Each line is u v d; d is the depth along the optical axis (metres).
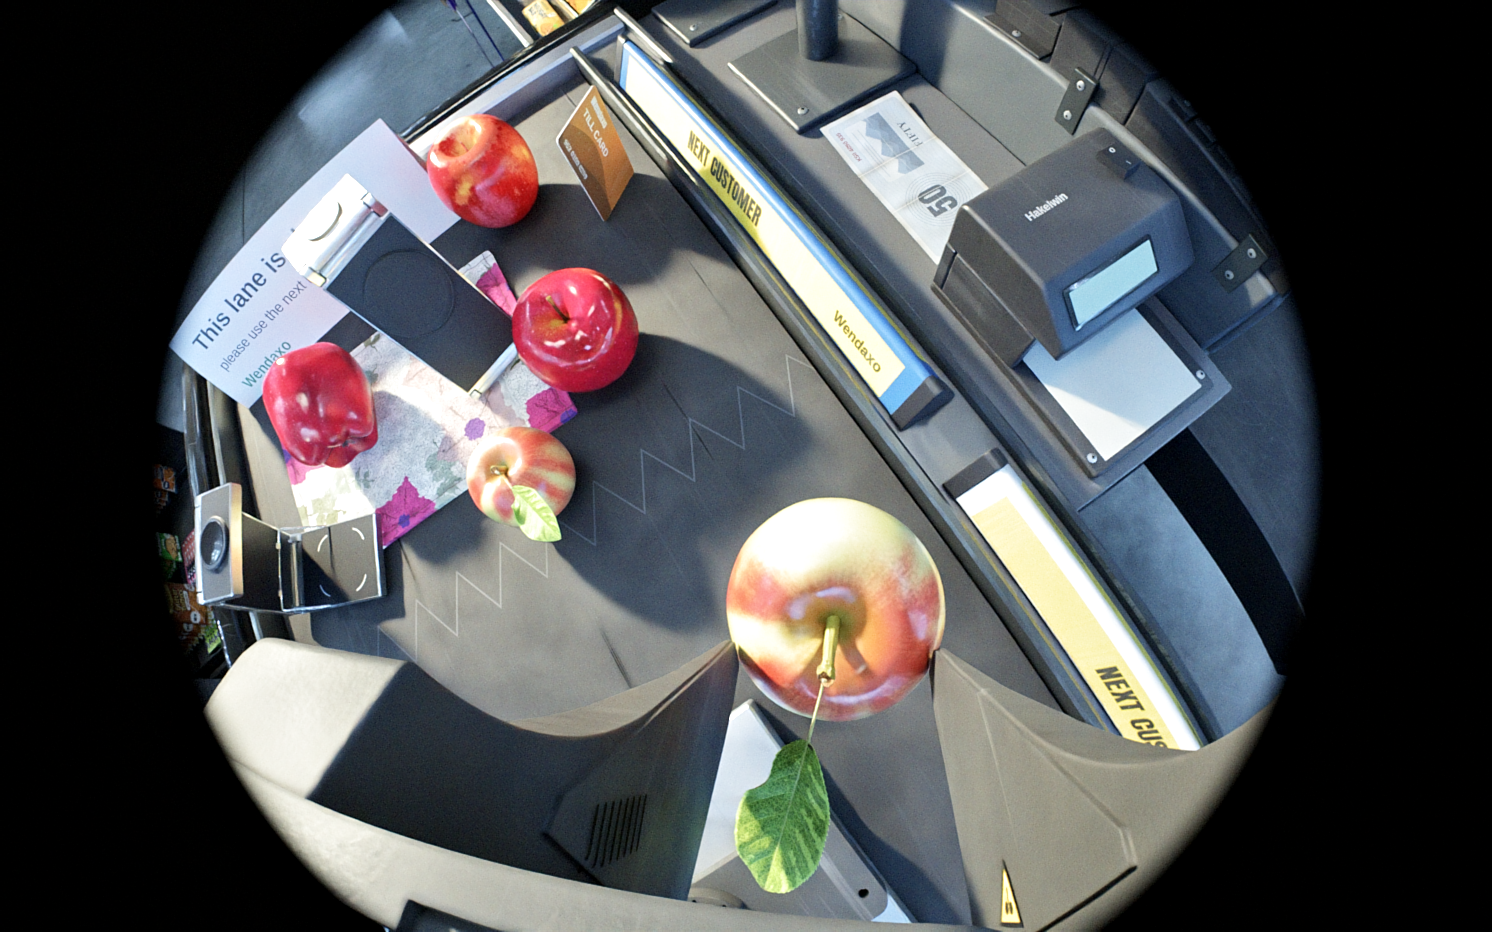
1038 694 0.278
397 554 0.361
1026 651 0.283
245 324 0.381
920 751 0.282
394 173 0.377
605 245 0.391
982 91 0.343
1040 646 0.262
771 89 0.392
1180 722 0.221
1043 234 0.245
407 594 0.353
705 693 0.109
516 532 0.350
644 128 0.381
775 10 0.425
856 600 0.130
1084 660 0.257
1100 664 0.249
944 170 0.359
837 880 0.249
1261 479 0.420
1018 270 0.249
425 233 0.417
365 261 0.286
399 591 0.355
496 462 0.303
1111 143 0.251
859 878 0.248
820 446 0.330
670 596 0.324
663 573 0.328
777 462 0.332
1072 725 0.071
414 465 0.370
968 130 0.365
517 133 0.359
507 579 0.343
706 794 0.111
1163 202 0.239
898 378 0.294
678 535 0.331
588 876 0.061
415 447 0.374
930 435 0.309
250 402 0.420
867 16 0.390
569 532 0.344
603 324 0.301
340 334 0.419
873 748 0.286
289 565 0.355
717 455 0.339
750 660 0.136
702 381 0.352
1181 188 0.254
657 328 0.367
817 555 0.129
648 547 0.333
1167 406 0.290
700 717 0.106
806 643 0.132
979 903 0.084
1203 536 0.416
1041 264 0.242
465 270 0.404
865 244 0.356
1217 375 0.298
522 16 0.573
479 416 0.370
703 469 0.339
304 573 0.358
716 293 0.366
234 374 0.399
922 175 0.361
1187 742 0.218
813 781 0.117
